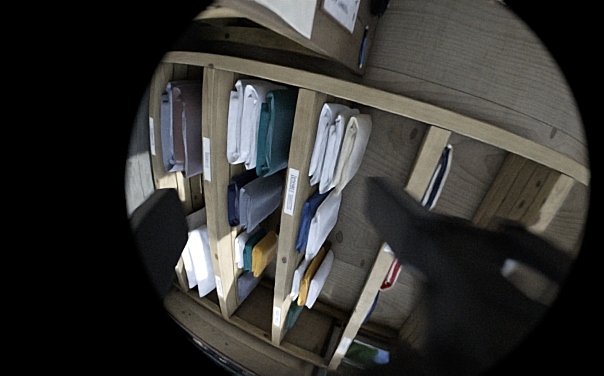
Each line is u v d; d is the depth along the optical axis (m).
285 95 0.713
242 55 0.926
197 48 0.890
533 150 0.445
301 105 0.544
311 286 0.910
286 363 1.036
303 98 0.536
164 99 0.710
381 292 1.241
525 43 0.646
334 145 0.640
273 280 1.461
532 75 0.682
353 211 1.082
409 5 0.704
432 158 0.512
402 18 0.728
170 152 0.803
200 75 0.855
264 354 1.044
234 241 0.979
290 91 0.755
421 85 0.801
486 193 0.885
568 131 0.707
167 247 0.054
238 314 1.212
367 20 0.631
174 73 0.715
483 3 0.634
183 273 1.104
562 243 0.865
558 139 0.731
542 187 0.540
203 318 1.101
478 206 0.914
